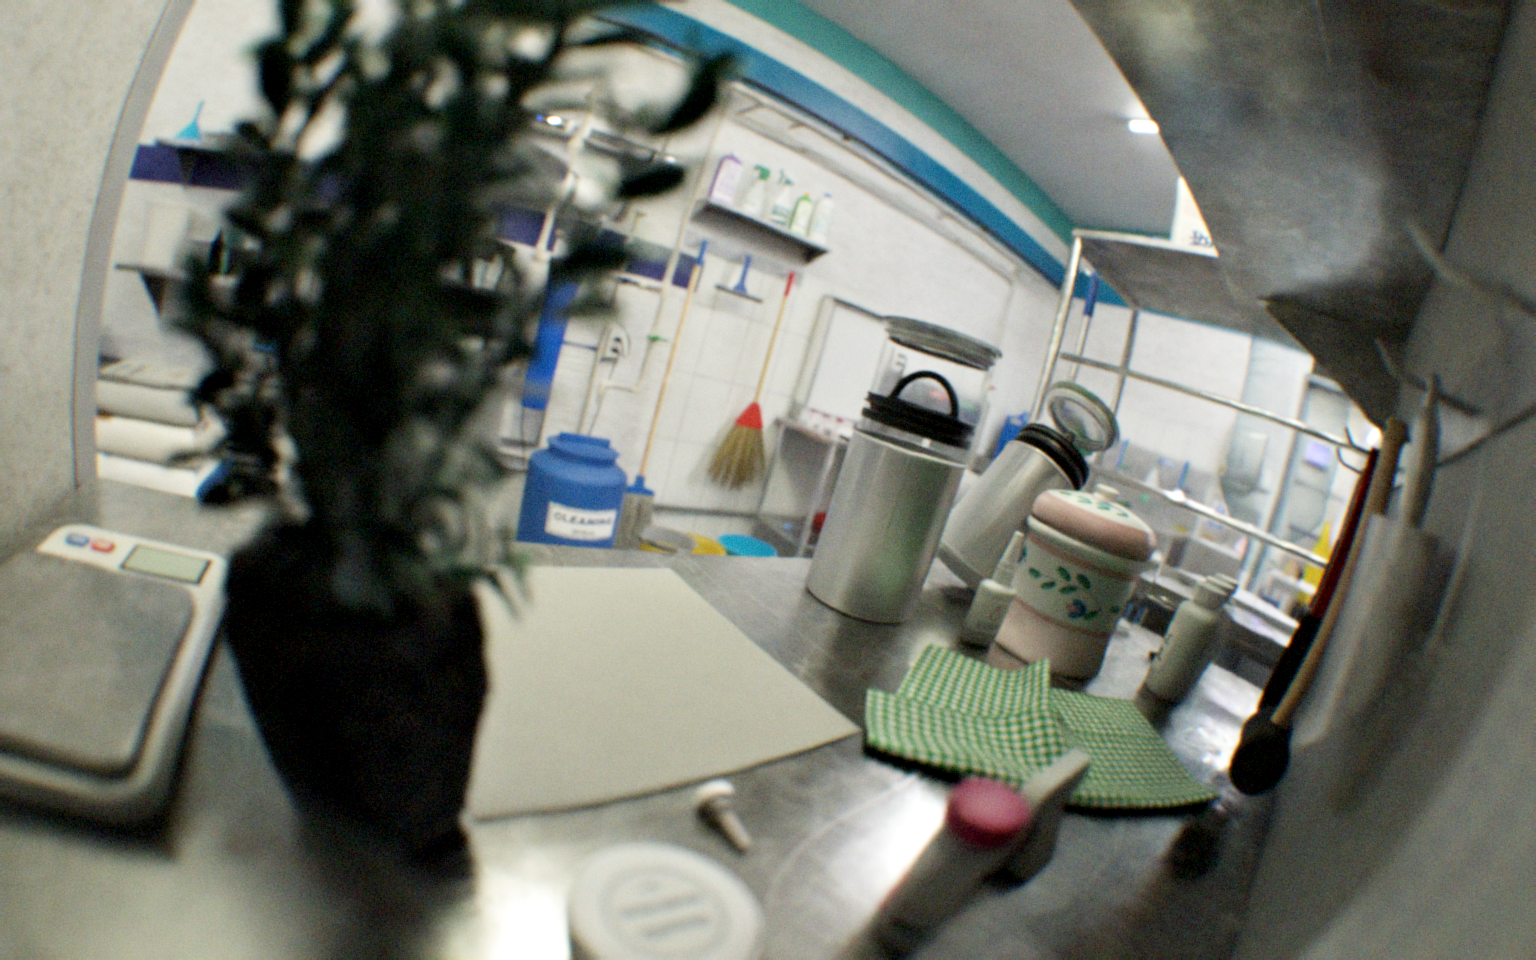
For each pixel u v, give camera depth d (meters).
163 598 0.156
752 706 0.350
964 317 3.389
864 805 0.276
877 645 0.496
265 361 1.423
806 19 2.225
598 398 1.994
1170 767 0.340
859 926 0.186
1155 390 3.292
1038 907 0.199
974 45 2.104
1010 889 0.214
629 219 2.154
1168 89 0.281
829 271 2.751
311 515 0.112
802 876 0.214
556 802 0.216
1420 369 0.257
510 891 0.158
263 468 0.108
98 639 0.104
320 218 0.101
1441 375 0.189
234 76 1.016
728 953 0.126
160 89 0.811
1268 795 0.288
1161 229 3.159
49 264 0.125
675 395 2.509
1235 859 0.215
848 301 2.728
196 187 1.093
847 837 0.247
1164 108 0.307
